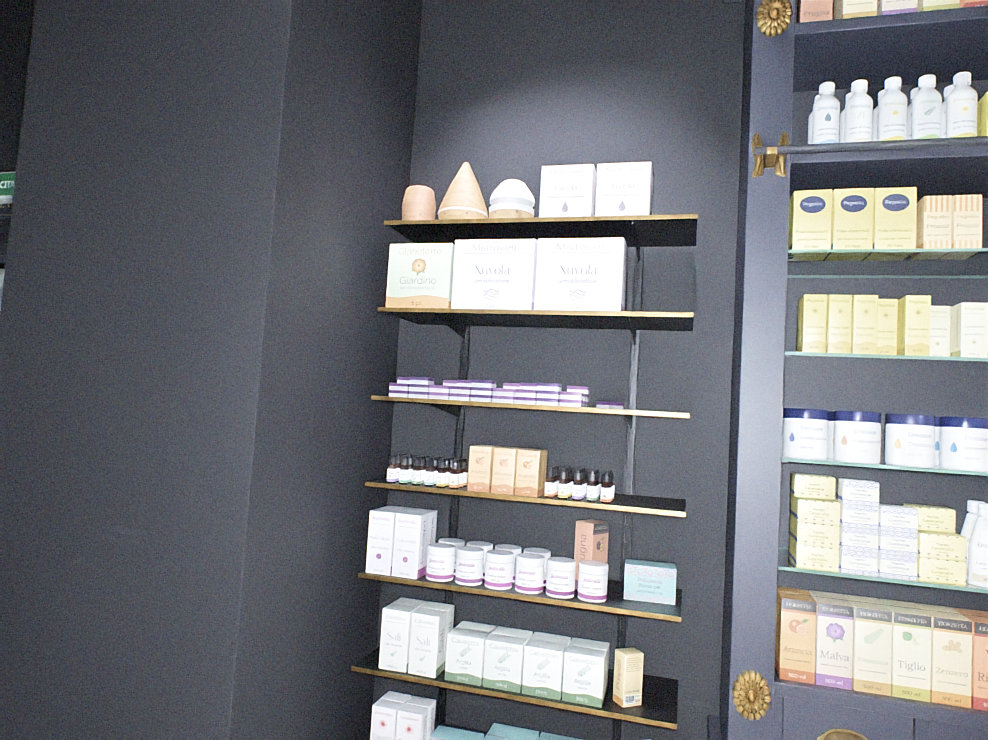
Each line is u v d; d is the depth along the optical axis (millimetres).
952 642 1463
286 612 1654
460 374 2141
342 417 1883
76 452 1634
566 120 2132
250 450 1504
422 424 2178
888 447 1570
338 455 1870
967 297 1757
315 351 1734
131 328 1621
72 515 1622
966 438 1502
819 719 1505
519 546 2060
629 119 2078
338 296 1836
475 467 1815
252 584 1518
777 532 1547
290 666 1680
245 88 1589
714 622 1893
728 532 1793
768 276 1599
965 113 1543
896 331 1595
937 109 1563
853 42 1653
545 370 2083
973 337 1509
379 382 2099
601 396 2030
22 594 1643
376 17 1984
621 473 1995
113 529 1586
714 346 1954
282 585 1632
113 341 1632
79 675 1578
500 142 2186
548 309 1799
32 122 1762
